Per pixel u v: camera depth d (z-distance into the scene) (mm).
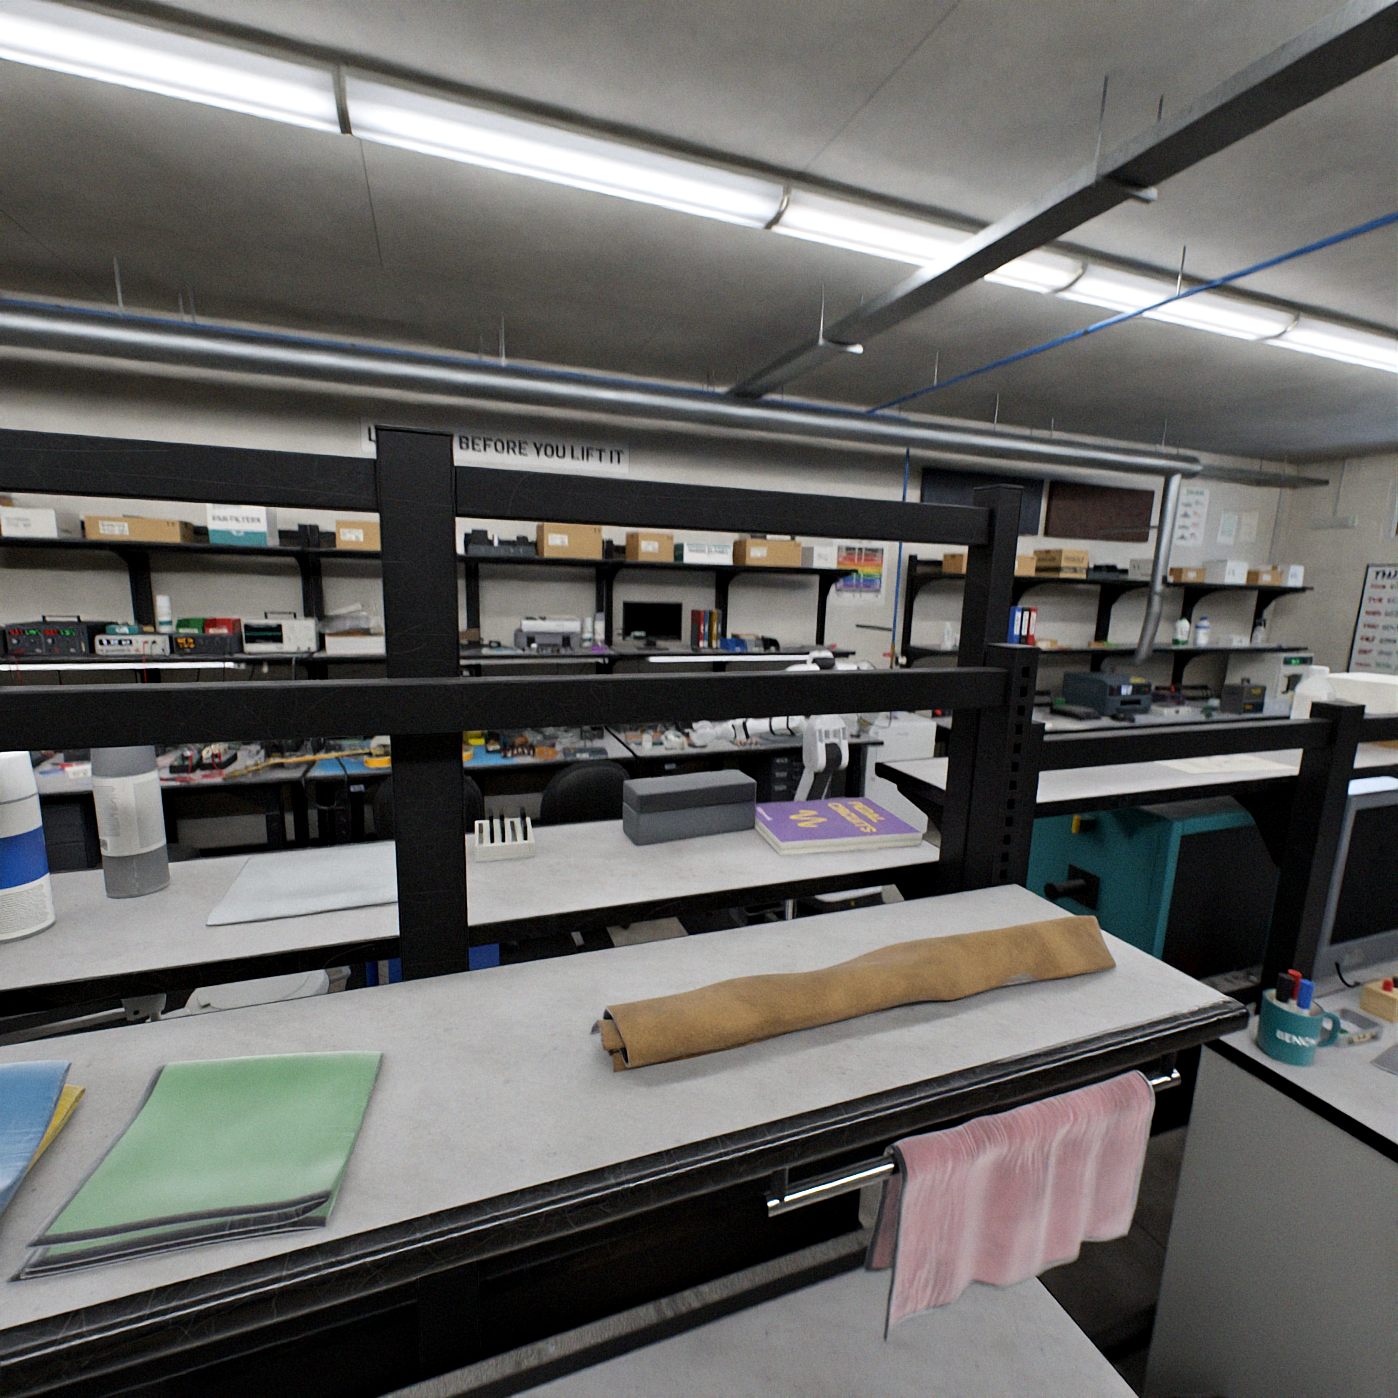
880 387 4271
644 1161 480
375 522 3454
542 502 734
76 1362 361
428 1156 479
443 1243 423
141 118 1902
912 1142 593
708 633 4338
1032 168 2008
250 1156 463
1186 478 5001
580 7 1488
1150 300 2721
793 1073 570
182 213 2409
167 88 1666
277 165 2105
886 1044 610
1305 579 6331
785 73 1663
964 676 877
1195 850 1425
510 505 723
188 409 3449
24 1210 430
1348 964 1699
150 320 2990
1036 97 1719
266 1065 533
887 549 4988
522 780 4353
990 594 949
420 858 744
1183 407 4522
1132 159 1612
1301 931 1355
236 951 758
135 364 3348
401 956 754
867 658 5090
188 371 3423
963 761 1006
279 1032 602
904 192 2150
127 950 753
